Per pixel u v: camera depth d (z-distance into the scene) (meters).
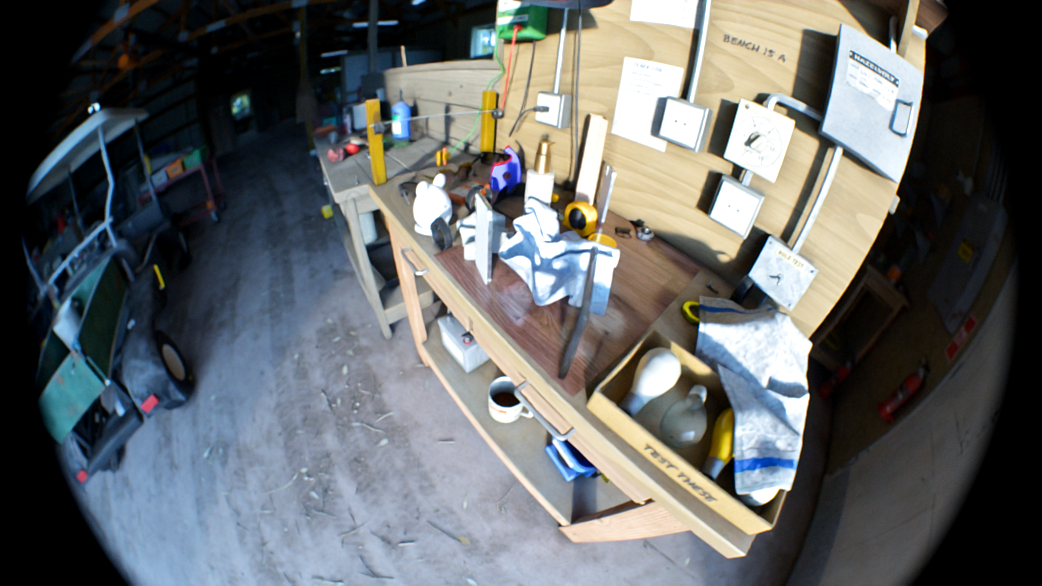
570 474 0.806
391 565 0.610
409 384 1.252
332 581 0.479
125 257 0.546
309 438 0.930
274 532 0.541
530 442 0.920
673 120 0.506
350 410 1.089
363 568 0.568
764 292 0.511
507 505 0.875
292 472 0.783
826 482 0.677
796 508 0.664
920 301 0.504
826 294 0.382
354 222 1.006
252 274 1.672
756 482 0.194
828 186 0.308
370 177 0.987
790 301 0.426
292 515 0.636
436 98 1.342
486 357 1.164
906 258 0.722
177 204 2.731
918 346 0.429
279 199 2.713
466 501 0.872
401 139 1.463
